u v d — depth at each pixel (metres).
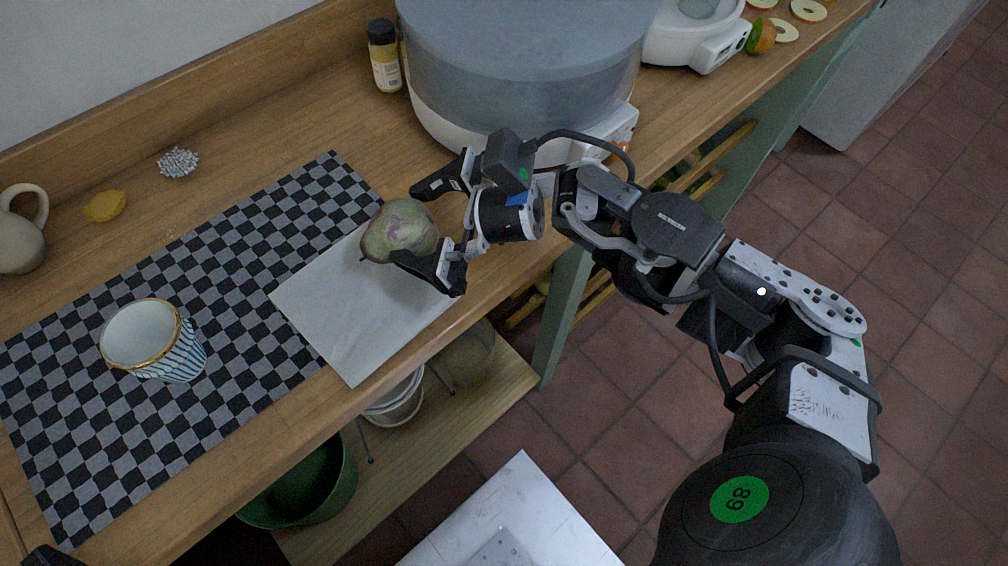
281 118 0.754
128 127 0.663
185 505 0.500
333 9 0.751
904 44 1.578
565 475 1.383
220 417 0.539
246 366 0.567
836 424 0.299
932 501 1.378
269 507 1.150
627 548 1.301
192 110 0.707
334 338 0.583
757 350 0.422
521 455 0.947
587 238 0.432
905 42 1.573
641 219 0.421
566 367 1.531
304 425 0.542
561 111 0.665
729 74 0.837
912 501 1.377
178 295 0.606
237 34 0.699
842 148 1.930
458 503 1.339
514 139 0.439
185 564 1.249
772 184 1.904
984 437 1.468
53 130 0.611
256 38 0.703
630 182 0.443
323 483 1.230
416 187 0.565
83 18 0.566
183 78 0.669
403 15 0.845
